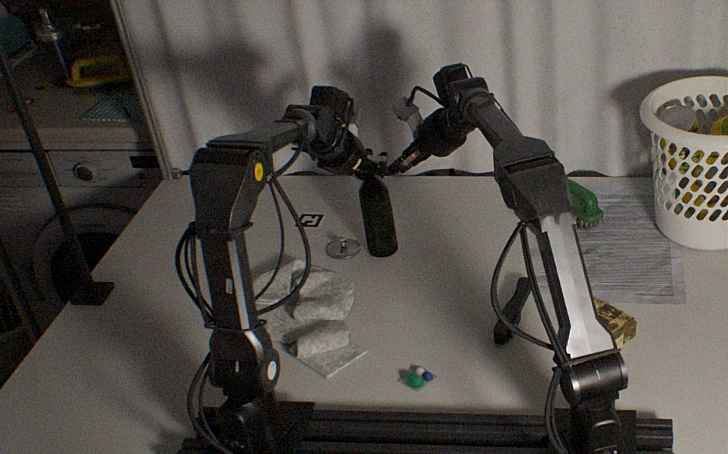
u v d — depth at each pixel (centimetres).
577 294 130.5
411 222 198.6
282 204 206.6
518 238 192.2
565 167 211.0
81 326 174.5
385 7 192.6
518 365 160.9
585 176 221.4
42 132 225.3
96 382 161.7
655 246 187.8
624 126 203.7
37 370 164.9
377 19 194.8
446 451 140.0
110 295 181.9
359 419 146.8
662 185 181.7
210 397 157.5
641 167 210.1
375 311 174.6
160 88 208.9
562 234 130.2
